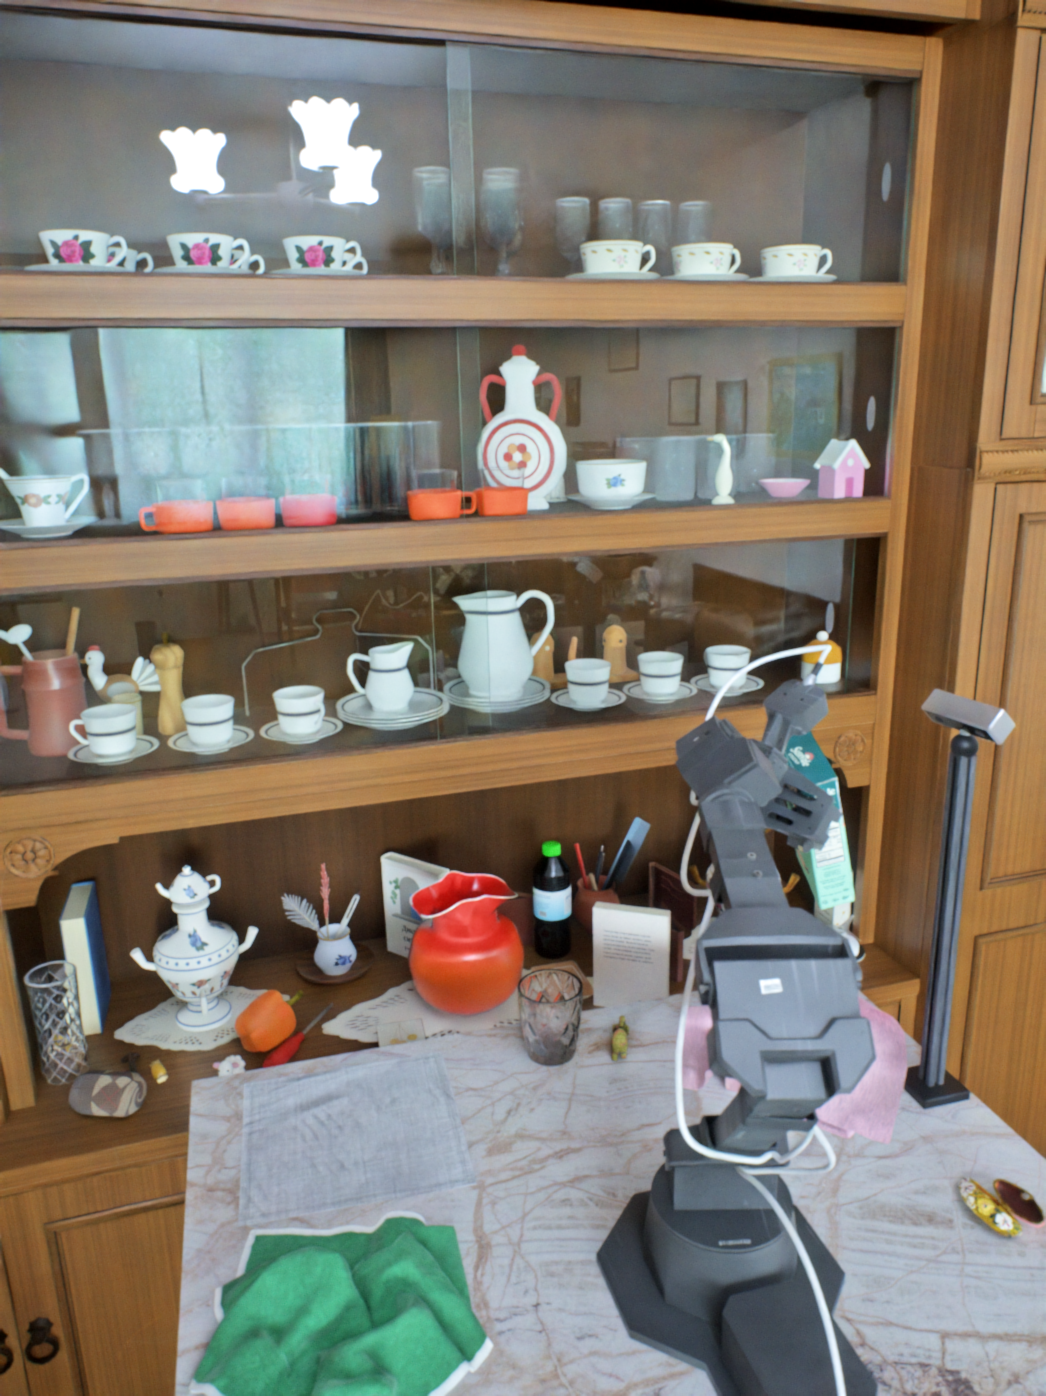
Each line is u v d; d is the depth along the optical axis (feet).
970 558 4.835
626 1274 3.016
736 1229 2.859
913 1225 3.210
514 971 5.139
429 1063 4.059
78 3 3.663
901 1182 3.388
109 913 5.519
